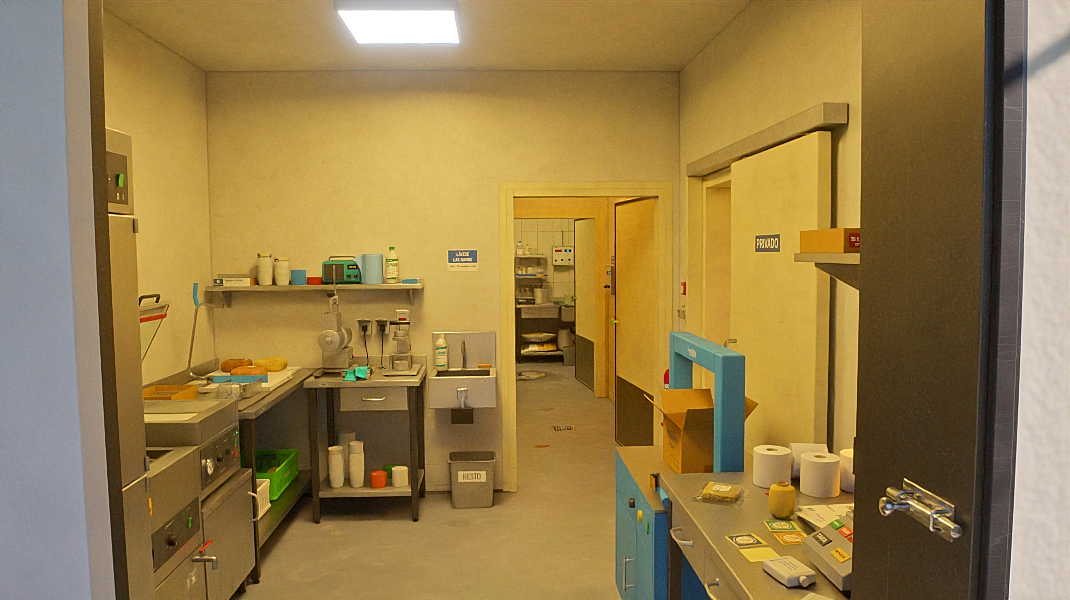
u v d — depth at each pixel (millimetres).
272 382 4282
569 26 4040
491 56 4651
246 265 4997
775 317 3171
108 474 1101
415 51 4510
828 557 1716
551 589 3671
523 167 5056
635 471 3078
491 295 5101
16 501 766
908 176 1034
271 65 4782
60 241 751
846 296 2697
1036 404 896
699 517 2144
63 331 757
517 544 4249
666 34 4201
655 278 5262
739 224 3626
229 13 3723
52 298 754
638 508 2911
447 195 5041
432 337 5084
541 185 5065
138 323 2303
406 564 3982
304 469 5107
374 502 4987
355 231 5022
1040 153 876
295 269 5017
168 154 4333
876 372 1132
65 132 745
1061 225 883
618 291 6354
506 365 5131
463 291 5088
